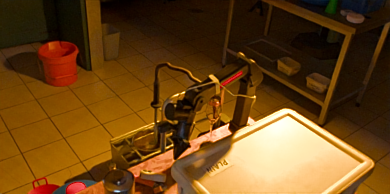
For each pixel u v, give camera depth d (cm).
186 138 135.0
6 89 314.4
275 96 338.3
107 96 317.2
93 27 329.2
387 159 275.3
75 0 320.6
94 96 315.7
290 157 127.0
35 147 257.1
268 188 114.0
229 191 111.8
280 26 486.8
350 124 309.9
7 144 257.5
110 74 348.8
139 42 412.6
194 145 161.8
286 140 134.7
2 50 372.3
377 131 304.4
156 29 447.0
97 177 238.1
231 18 346.5
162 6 516.6
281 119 145.6
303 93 303.4
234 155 125.7
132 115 297.0
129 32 433.4
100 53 346.8
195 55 396.1
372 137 296.9
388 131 305.6
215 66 378.5
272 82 359.7
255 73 135.5
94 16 324.7
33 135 267.5
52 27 374.0
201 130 287.6
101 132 276.2
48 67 313.7
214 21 483.8
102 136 272.5
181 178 113.9
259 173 119.3
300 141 134.9
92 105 304.4
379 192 246.1
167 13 495.2
